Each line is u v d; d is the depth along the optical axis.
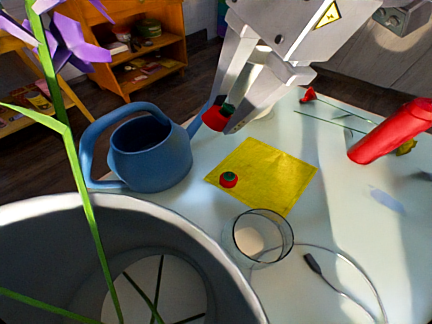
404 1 0.148
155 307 0.190
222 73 0.203
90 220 0.108
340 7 0.098
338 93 1.801
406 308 0.274
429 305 0.275
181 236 0.132
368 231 0.341
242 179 0.396
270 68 0.144
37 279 0.155
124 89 1.511
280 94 0.160
